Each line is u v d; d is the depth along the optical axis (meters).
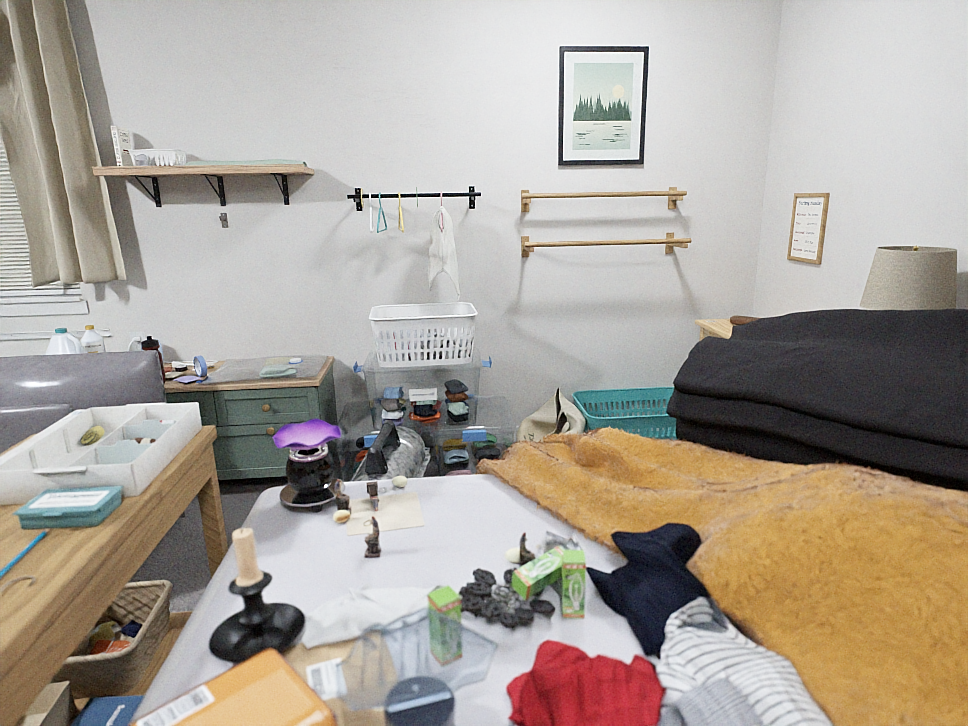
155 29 2.645
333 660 0.946
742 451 1.481
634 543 1.099
